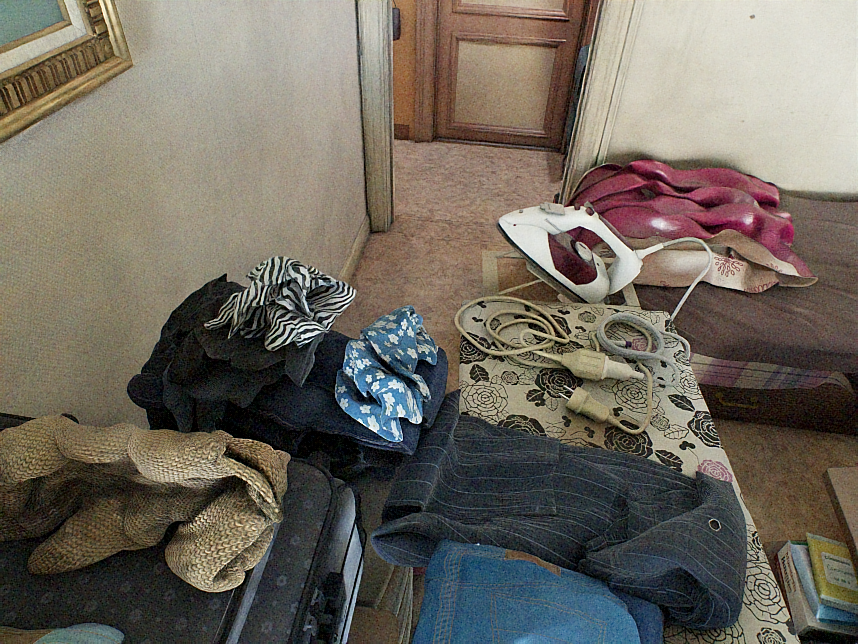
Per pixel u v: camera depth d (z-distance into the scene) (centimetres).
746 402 179.3
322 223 192.5
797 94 201.7
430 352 76.1
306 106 163.1
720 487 70.8
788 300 162.8
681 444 82.4
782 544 143.6
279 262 71.0
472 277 241.5
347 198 221.3
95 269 82.8
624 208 188.9
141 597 43.0
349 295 73.2
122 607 42.4
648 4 190.3
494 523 66.8
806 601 124.9
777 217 174.0
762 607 64.9
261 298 66.6
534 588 55.7
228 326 69.9
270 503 45.3
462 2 298.7
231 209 124.1
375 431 69.5
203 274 115.2
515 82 322.0
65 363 78.9
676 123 215.0
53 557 43.1
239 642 43.8
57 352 77.1
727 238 177.7
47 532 45.9
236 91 119.6
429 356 75.8
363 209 250.8
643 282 165.6
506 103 330.6
